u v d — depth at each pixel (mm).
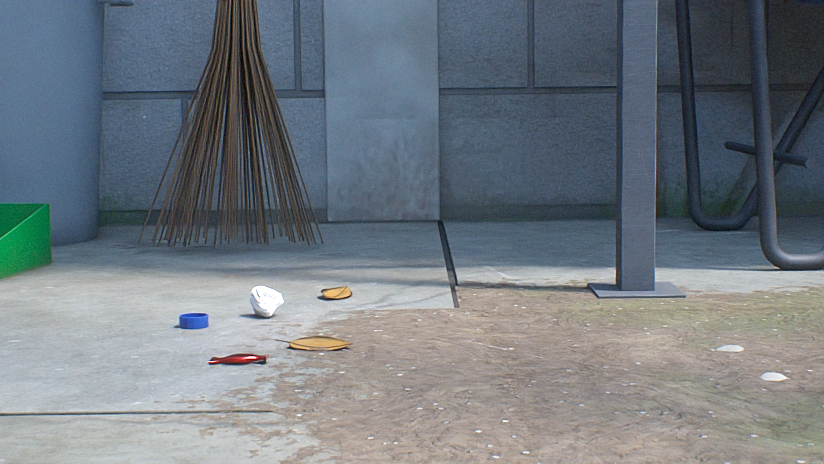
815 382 1103
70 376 1162
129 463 897
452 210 2361
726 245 1974
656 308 1449
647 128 1522
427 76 2325
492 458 891
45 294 1607
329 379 1132
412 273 1737
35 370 1188
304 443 940
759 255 1863
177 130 2341
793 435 944
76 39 2048
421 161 2342
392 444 929
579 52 2324
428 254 1918
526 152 2346
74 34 2043
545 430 966
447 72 2330
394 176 2345
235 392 1095
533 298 1522
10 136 2003
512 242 2042
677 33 2125
